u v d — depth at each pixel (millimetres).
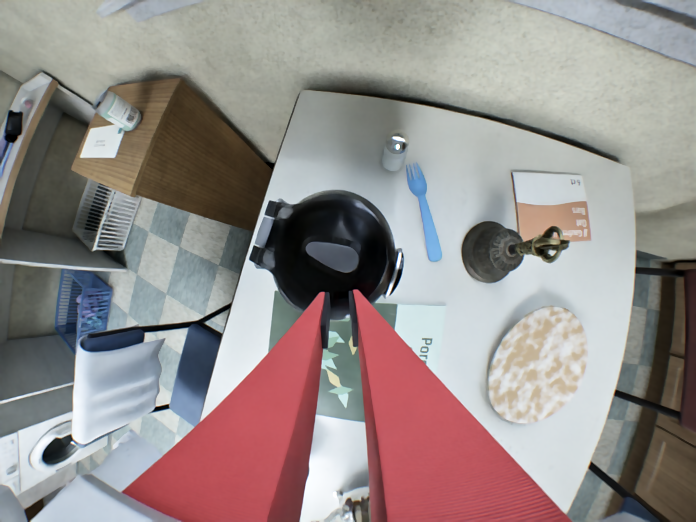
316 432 295
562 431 164
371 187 383
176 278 1292
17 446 510
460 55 288
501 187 317
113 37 452
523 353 233
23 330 1032
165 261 1345
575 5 121
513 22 194
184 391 634
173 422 1049
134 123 536
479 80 313
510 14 187
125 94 629
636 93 147
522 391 213
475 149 345
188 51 478
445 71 331
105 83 730
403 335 305
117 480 232
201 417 349
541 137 308
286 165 437
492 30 222
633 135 196
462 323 286
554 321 225
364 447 266
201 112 663
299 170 427
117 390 435
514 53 233
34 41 475
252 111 706
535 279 263
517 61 242
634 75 133
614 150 249
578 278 232
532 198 289
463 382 257
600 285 211
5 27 393
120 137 567
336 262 125
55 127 1160
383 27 299
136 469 276
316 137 434
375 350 51
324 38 360
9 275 951
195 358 657
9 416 576
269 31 375
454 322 291
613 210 227
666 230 308
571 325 208
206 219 1332
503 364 238
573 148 280
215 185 809
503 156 326
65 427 787
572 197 262
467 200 331
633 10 84
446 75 338
